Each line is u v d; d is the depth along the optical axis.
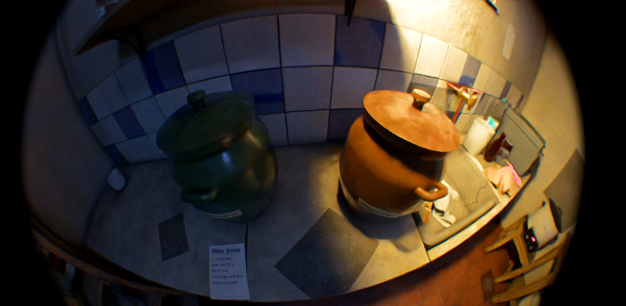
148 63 0.304
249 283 0.297
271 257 0.347
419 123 0.206
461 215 0.532
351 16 0.306
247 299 0.269
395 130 0.209
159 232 0.360
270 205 0.452
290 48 0.374
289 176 0.526
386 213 0.283
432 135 0.192
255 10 0.293
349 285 0.291
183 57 0.332
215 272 0.306
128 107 0.377
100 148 0.436
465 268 0.724
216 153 0.231
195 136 0.202
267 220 0.419
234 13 0.289
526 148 0.345
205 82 0.402
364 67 0.432
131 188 0.467
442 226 0.518
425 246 0.350
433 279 0.764
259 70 0.410
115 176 0.413
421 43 0.358
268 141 0.317
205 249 0.348
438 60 0.394
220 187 0.243
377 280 0.291
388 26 0.330
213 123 0.217
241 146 0.257
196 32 0.293
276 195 0.476
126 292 0.317
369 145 0.263
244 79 0.420
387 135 0.220
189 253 0.332
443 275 0.759
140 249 0.303
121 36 0.205
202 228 0.391
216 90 0.428
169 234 0.362
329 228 0.400
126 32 0.206
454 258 0.828
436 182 0.222
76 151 0.266
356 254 0.345
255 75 0.417
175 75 0.361
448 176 0.699
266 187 0.324
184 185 0.233
